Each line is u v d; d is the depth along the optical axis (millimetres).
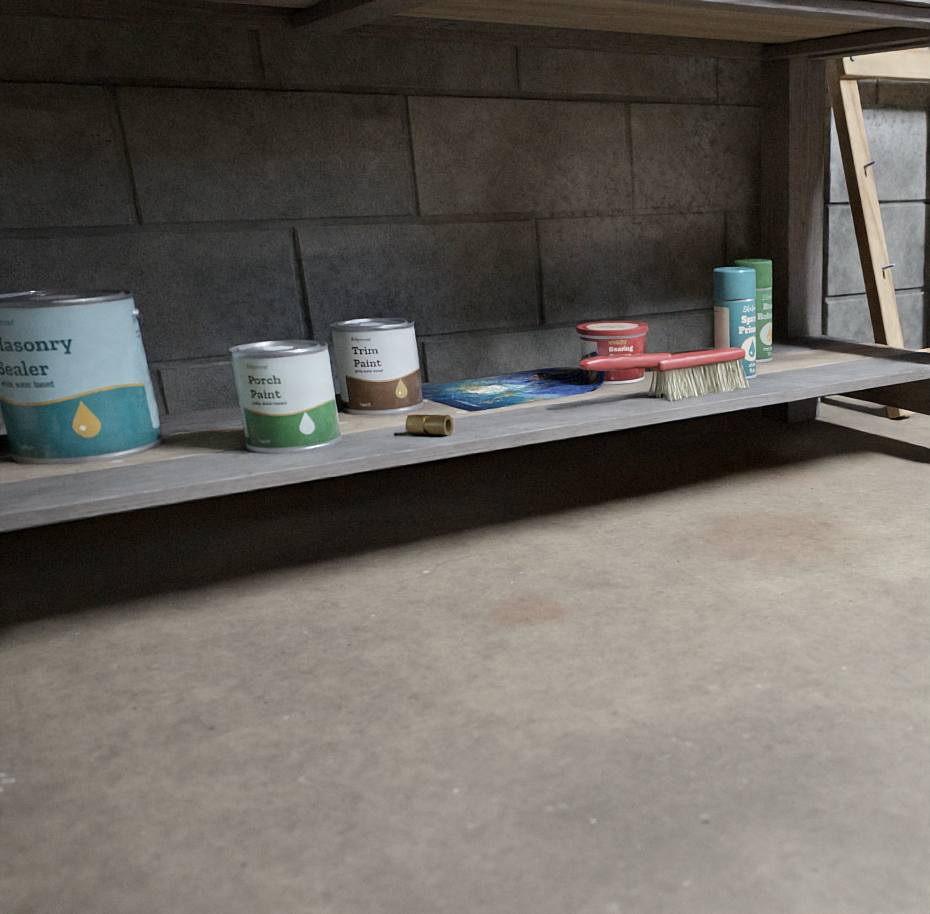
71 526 1563
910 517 1568
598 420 1415
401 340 1443
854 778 898
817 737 963
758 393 1573
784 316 2082
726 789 883
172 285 1567
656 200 2000
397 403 1461
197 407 1635
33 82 1406
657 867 785
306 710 1020
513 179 1825
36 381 1187
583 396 1564
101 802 874
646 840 817
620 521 1562
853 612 1234
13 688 1070
